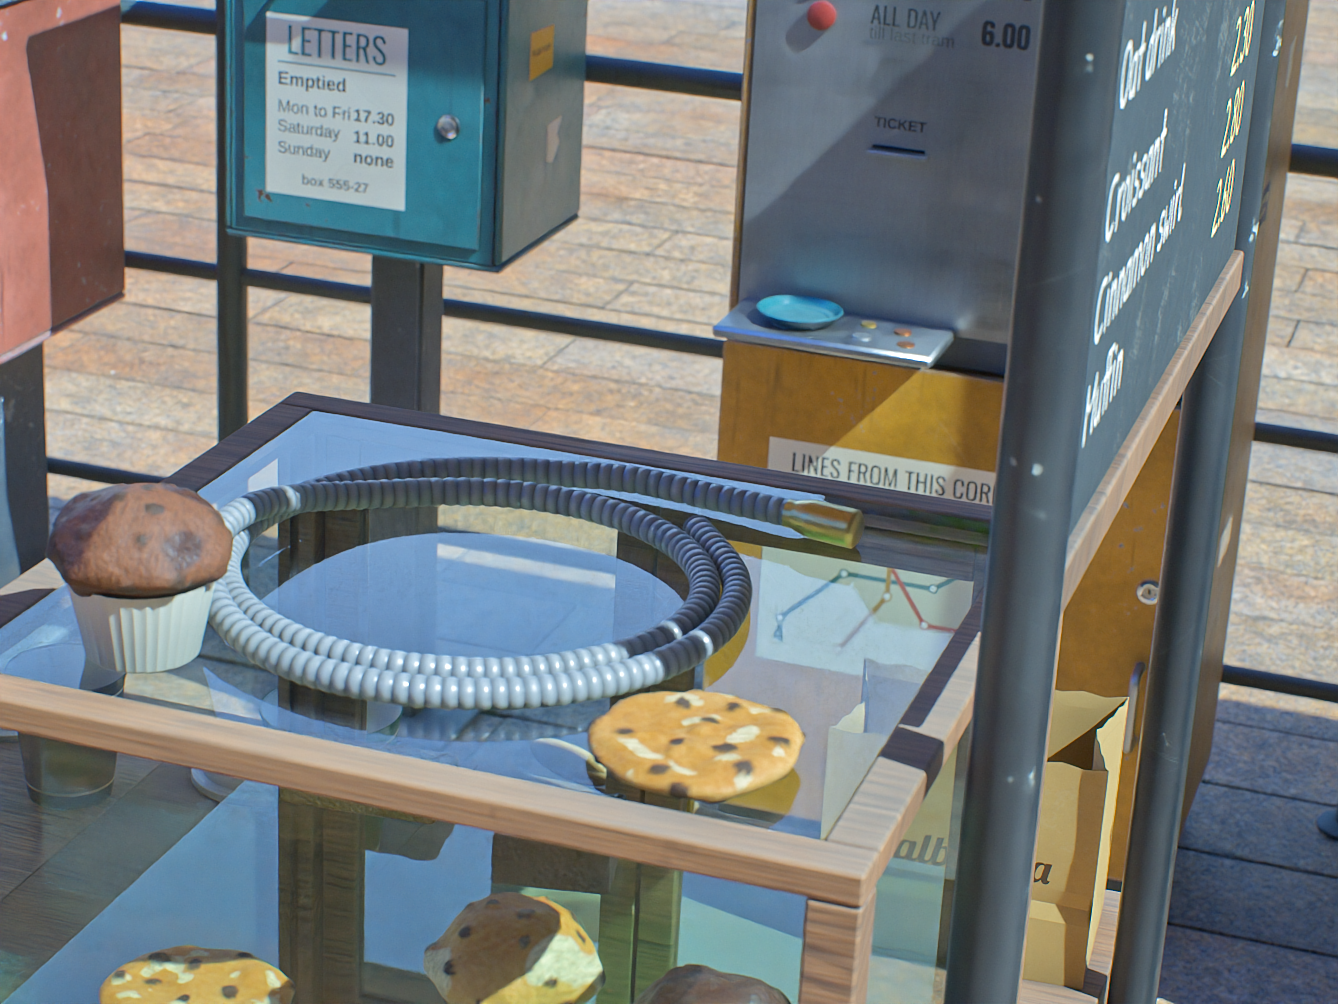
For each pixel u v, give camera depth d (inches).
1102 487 46.57
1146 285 48.14
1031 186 39.85
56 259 158.64
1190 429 62.41
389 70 143.54
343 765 42.74
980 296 133.61
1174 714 64.74
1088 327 40.59
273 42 145.11
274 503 50.47
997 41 129.27
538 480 53.92
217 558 44.93
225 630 46.15
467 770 42.80
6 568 166.80
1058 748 70.92
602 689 45.16
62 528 44.81
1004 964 44.13
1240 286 61.10
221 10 160.91
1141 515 134.07
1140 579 135.16
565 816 41.64
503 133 142.95
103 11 159.04
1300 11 135.83
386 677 44.62
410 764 42.89
